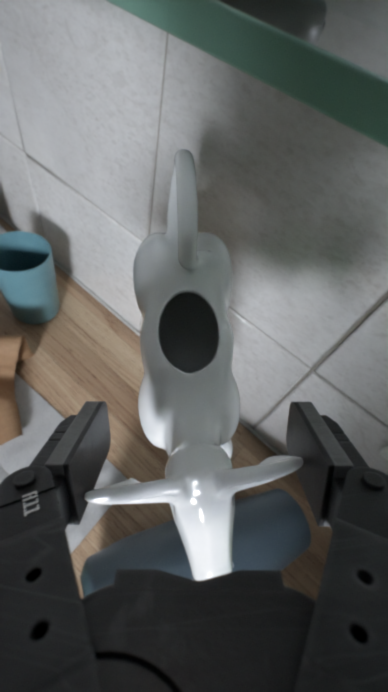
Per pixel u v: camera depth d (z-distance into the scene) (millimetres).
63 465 86
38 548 57
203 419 129
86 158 310
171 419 133
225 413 141
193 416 129
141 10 70
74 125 294
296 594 56
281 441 376
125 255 363
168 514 331
